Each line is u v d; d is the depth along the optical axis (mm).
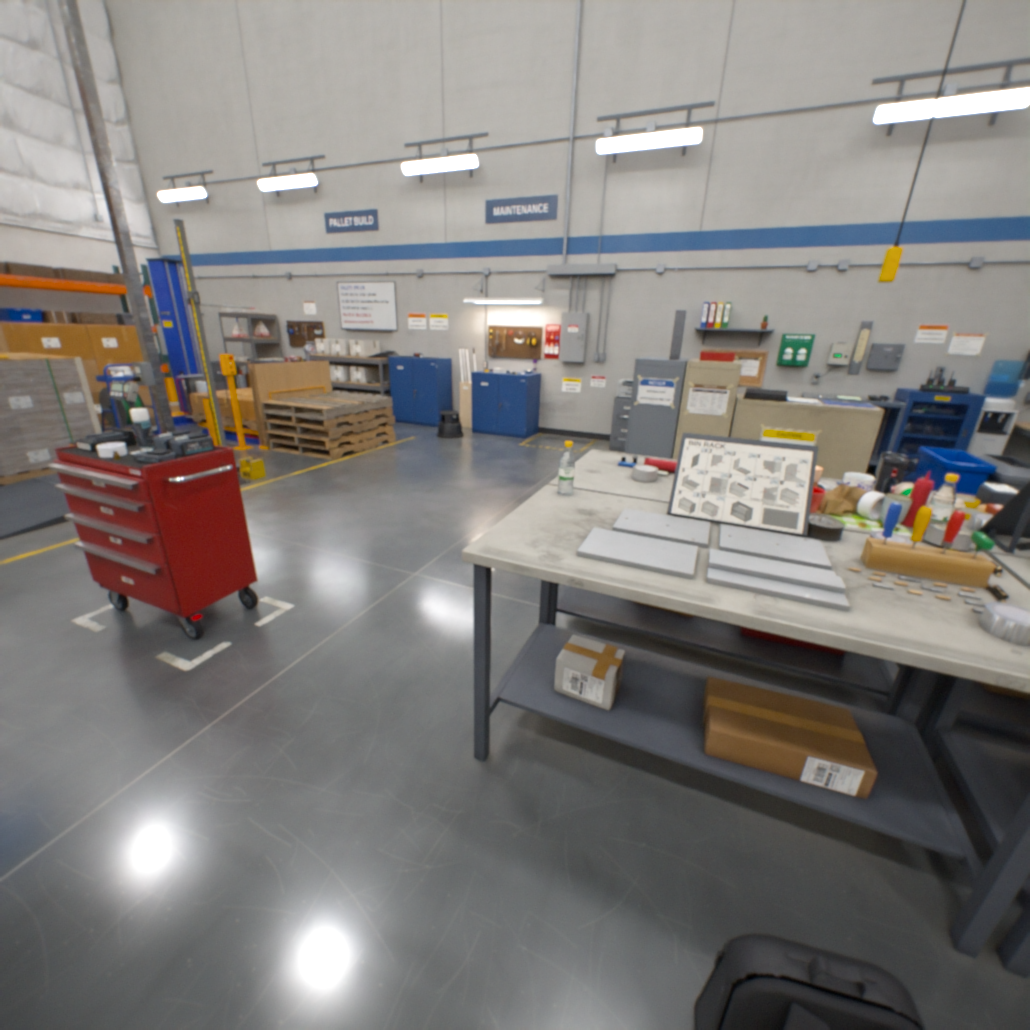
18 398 4261
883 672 1950
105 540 2247
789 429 3411
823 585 1210
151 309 8717
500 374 6846
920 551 1327
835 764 1394
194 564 2233
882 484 1994
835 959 849
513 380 6797
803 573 1260
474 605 1496
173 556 2137
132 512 2075
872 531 1517
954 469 3127
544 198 6391
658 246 6044
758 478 1649
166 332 7115
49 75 7610
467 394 7535
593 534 1504
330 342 7823
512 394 6871
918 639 1046
